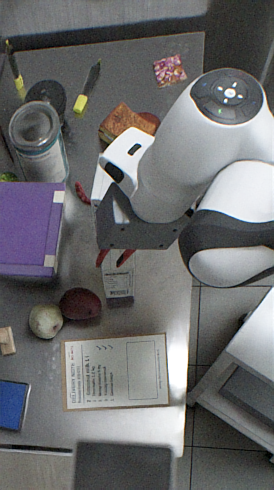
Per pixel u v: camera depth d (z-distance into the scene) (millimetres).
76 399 1104
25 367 1142
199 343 1883
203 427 1852
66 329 1129
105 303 1115
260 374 1007
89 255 1134
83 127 1165
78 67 1182
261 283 1855
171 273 1090
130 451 147
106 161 657
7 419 1125
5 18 1155
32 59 1210
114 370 1092
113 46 1168
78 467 150
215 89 508
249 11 1090
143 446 147
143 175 622
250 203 528
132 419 1079
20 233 1060
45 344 1137
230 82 510
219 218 530
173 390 1066
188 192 610
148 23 1139
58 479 413
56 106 1097
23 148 1011
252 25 1124
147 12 1112
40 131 1010
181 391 1062
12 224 1066
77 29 1170
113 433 1085
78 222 1146
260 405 1518
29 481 418
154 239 746
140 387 1077
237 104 504
